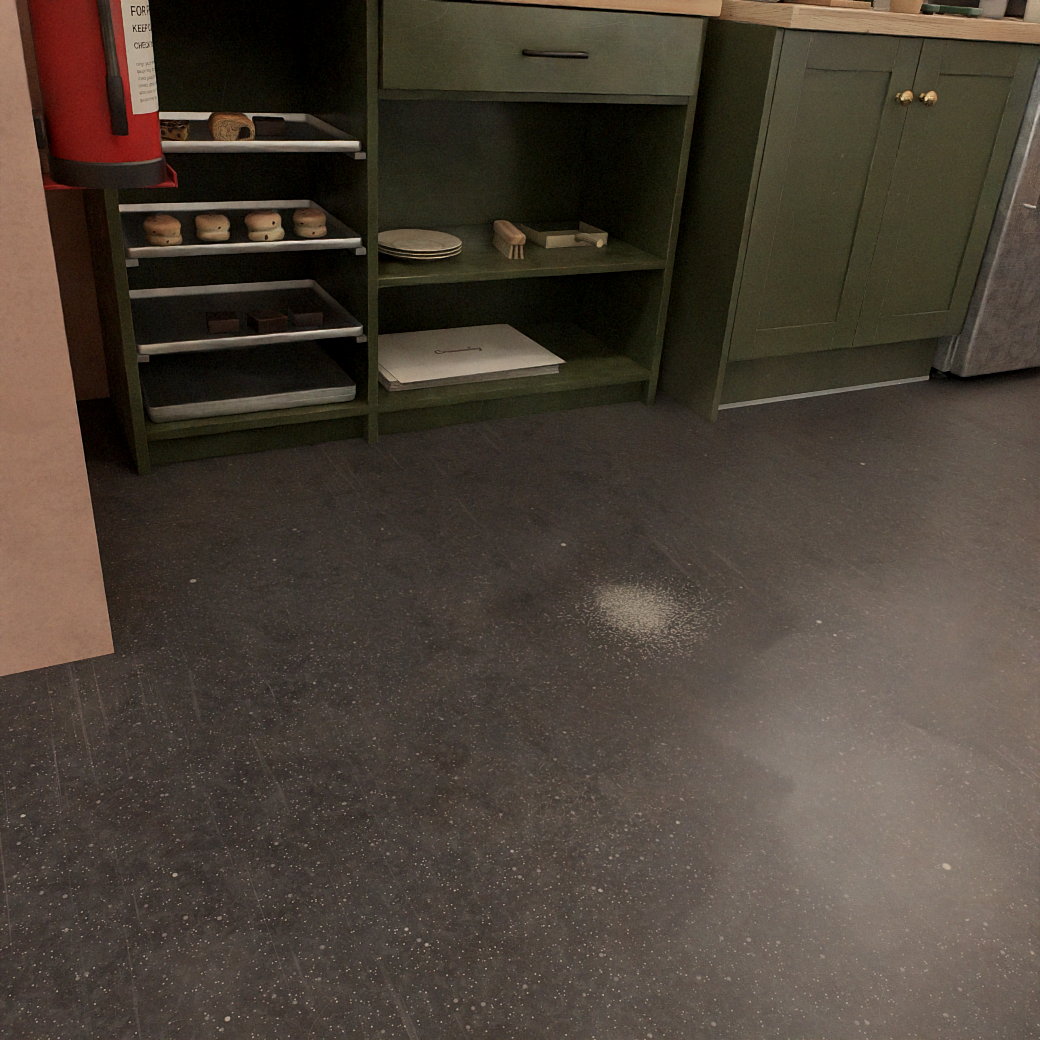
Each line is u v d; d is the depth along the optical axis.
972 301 2.643
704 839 1.233
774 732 1.421
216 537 1.781
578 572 1.765
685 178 2.231
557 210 2.583
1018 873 1.220
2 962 1.018
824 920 1.138
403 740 1.351
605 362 2.473
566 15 1.921
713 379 2.373
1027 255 2.604
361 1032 0.979
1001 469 2.293
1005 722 1.478
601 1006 1.022
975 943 1.124
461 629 1.587
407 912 1.107
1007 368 2.780
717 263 2.291
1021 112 2.419
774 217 2.221
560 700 1.449
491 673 1.493
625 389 2.473
